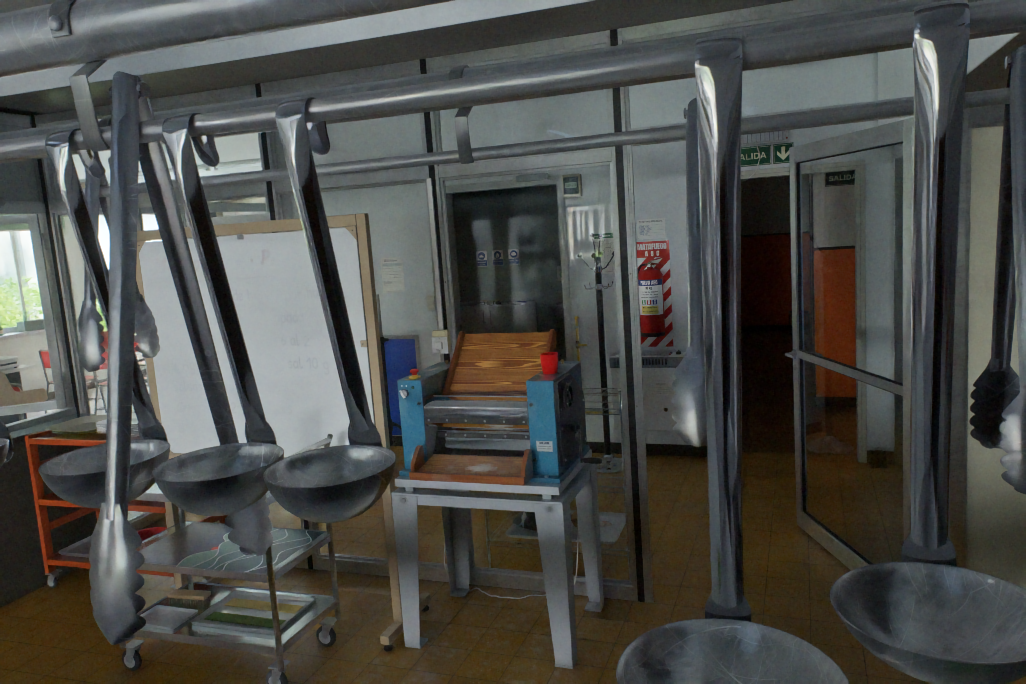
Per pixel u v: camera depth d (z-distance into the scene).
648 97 5.808
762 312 12.014
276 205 4.221
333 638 3.623
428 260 6.612
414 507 3.468
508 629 3.685
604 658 3.390
